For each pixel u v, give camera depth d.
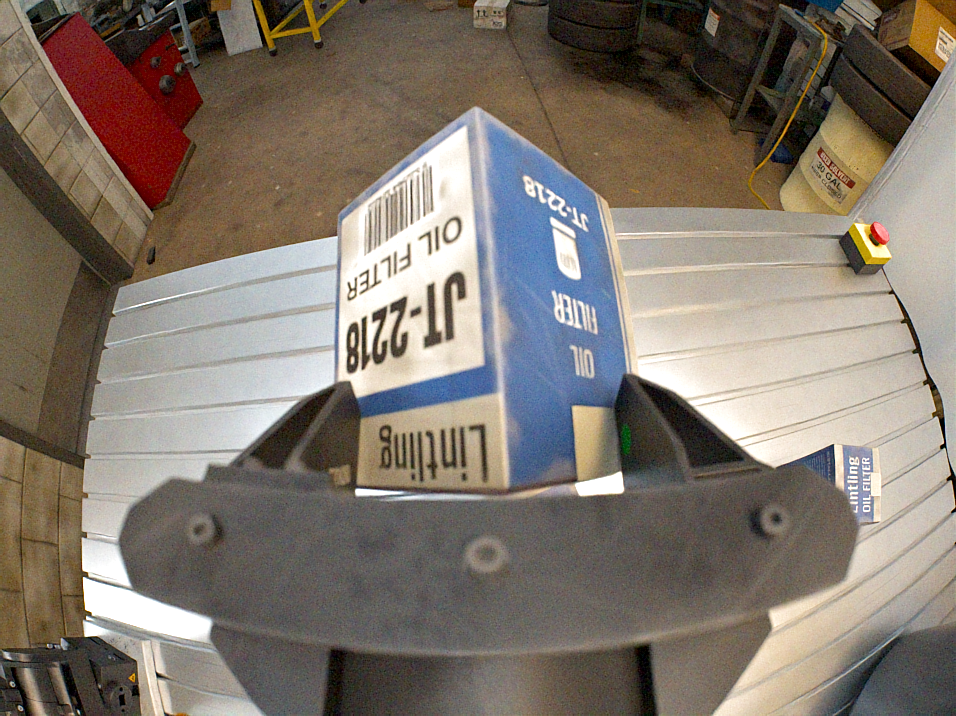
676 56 2.430
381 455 0.121
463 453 0.099
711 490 0.051
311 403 0.111
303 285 0.513
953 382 0.380
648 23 2.701
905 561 0.321
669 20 2.658
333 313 0.495
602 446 0.119
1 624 0.523
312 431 0.094
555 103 2.084
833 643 0.300
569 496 0.053
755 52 1.681
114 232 1.553
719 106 2.126
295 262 0.529
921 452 0.381
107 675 0.241
